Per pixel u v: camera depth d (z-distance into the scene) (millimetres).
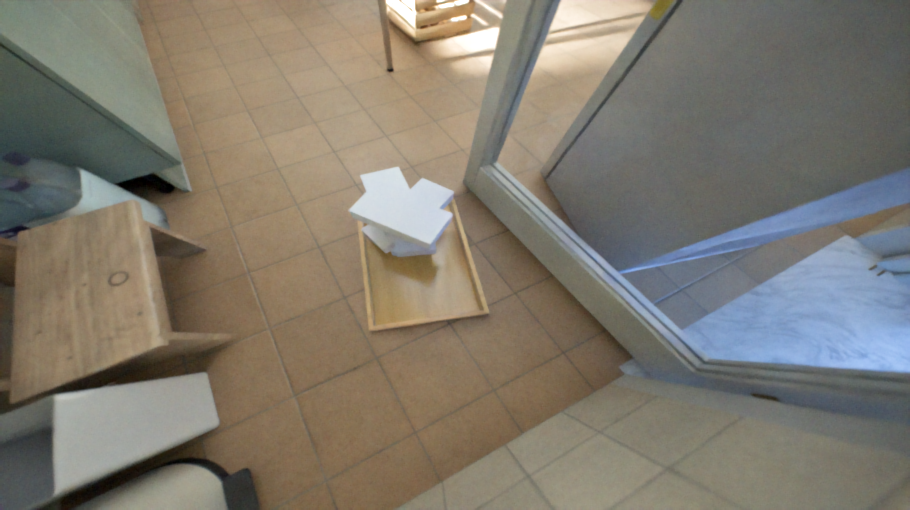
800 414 338
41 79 530
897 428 273
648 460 376
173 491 476
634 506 320
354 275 774
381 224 565
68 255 535
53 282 509
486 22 1422
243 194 902
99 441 404
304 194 904
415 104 1117
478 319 719
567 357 678
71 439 378
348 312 726
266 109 1098
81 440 387
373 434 603
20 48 486
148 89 883
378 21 1420
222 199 893
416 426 610
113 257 534
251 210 873
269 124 1058
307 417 617
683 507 294
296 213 869
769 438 326
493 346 689
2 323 616
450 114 1090
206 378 644
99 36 780
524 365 669
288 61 1251
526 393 641
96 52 714
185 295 744
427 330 706
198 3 1497
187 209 874
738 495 280
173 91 1147
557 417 605
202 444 593
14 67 502
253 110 1094
